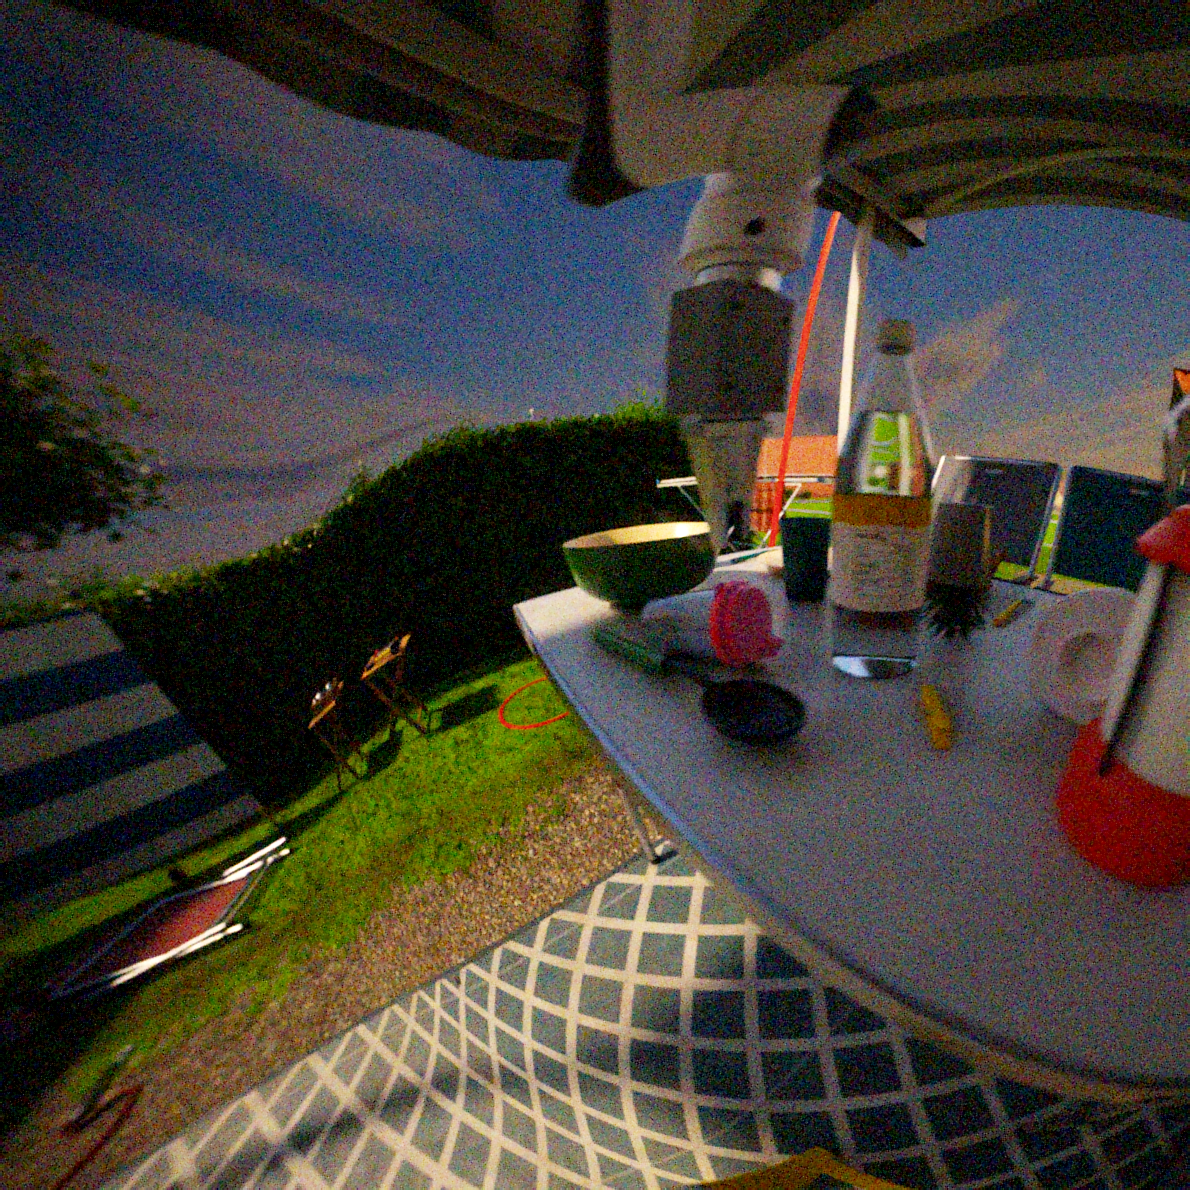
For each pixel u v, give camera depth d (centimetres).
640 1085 30.4
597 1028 38.6
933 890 15.7
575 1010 39.8
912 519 28.0
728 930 70.0
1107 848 15.7
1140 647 14.7
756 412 22.7
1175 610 12.8
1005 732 27.7
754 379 20.9
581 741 119.3
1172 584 12.3
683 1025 47.4
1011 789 22.1
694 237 12.3
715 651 30.1
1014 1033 9.7
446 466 100.5
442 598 128.4
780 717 26.1
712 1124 28.0
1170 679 13.1
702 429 20.3
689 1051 42.5
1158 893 14.8
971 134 26.4
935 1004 10.9
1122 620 24.9
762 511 267.8
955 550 37.5
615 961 55.2
